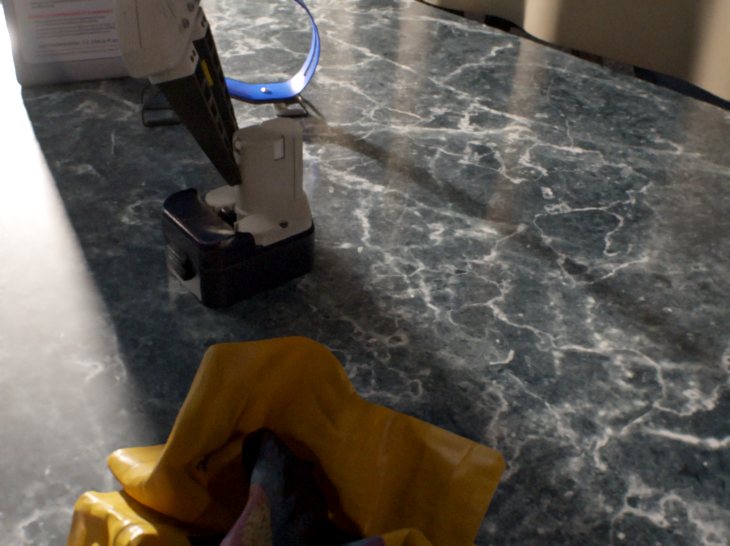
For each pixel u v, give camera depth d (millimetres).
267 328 608
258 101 864
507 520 481
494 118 891
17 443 513
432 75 974
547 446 526
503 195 766
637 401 561
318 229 712
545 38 1073
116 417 533
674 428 542
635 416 550
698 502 494
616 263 687
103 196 742
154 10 501
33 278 645
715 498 497
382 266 673
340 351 591
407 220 727
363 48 1032
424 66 994
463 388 565
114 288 638
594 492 498
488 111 904
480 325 618
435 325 617
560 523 480
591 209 752
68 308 618
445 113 896
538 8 1066
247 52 1010
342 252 686
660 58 998
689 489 502
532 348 600
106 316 612
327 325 613
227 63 982
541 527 477
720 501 495
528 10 1086
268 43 1035
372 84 948
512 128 874
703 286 666
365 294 643
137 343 590
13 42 881
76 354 579
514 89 951
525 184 783
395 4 1163
